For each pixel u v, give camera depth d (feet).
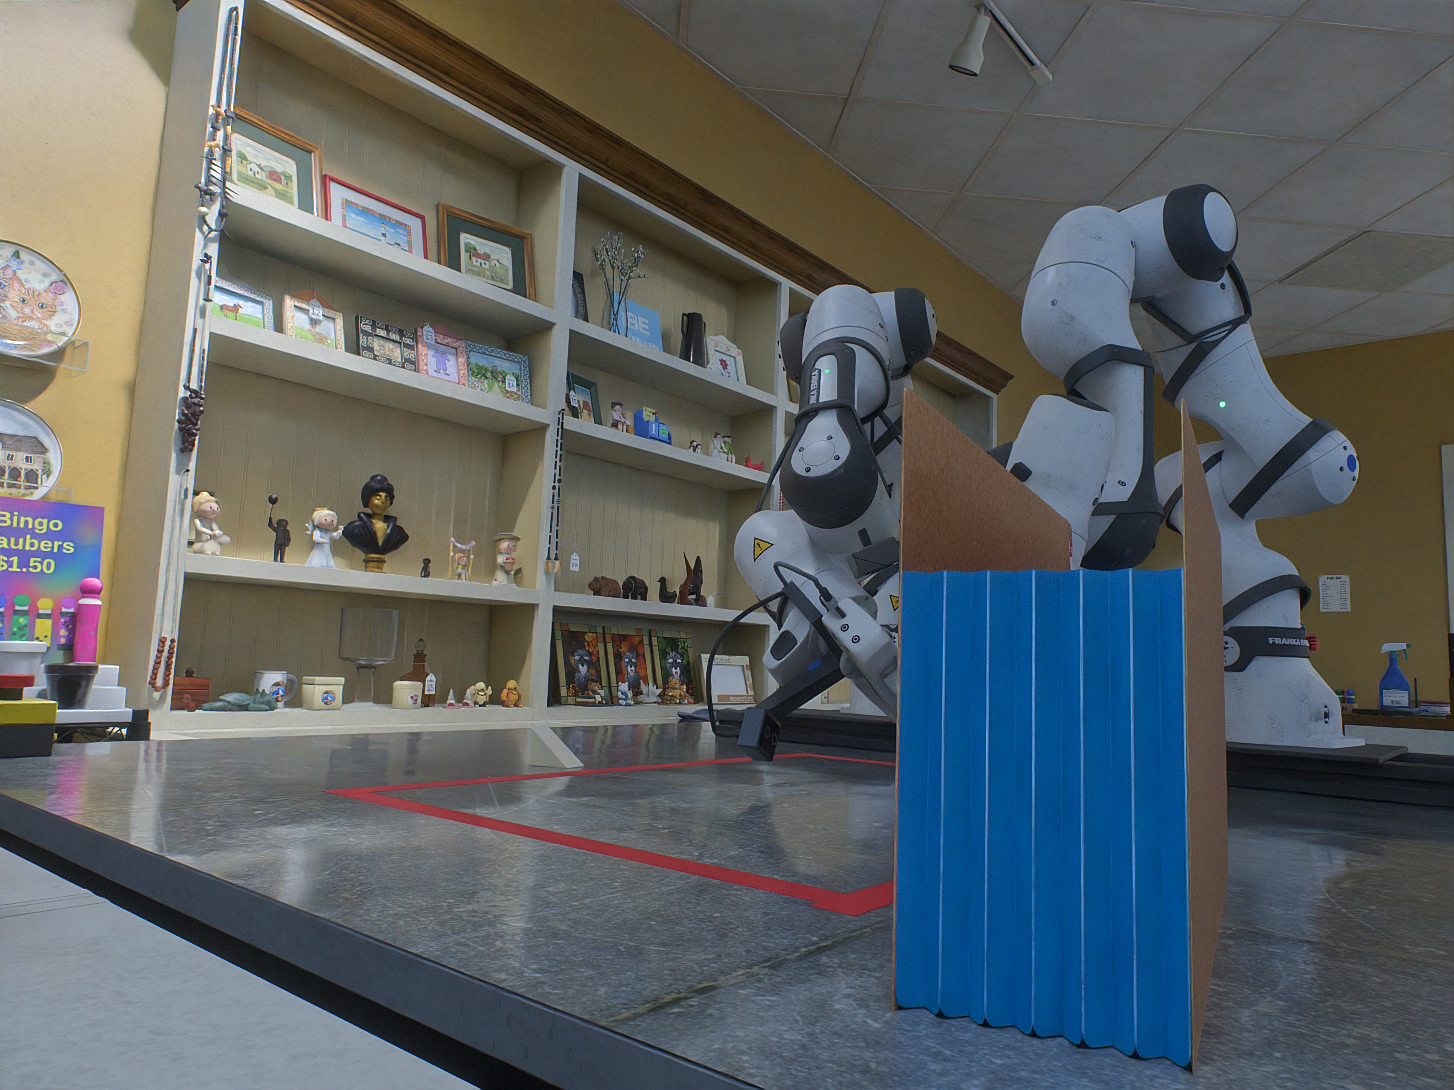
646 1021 1.054
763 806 2.679
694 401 10.306
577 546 9.002
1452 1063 1.023
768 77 10.971
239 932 1.559
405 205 7.763
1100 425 2.873
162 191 6.319
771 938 1.392
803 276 10.791
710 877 1.767
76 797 2.383
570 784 2.983
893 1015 1.101
